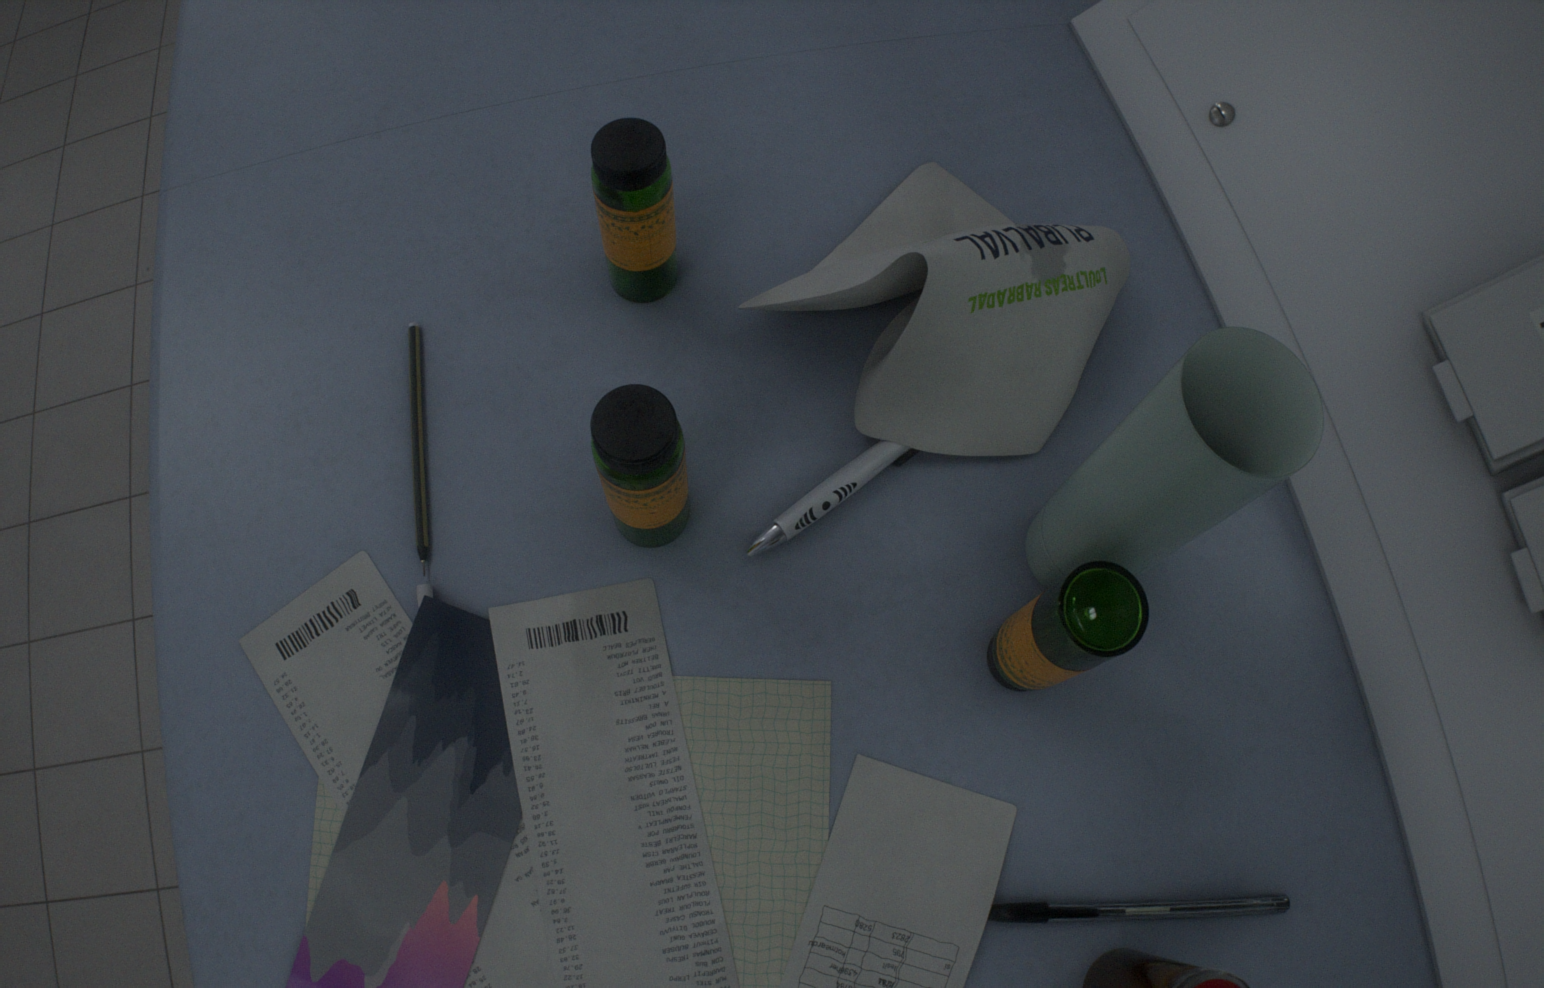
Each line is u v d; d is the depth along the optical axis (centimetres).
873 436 42.6
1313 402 26.8
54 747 123.2
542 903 36.8
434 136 49.4
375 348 45.1
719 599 41.2
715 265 46.7
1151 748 39.1
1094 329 42.4
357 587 41.2
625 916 36.7
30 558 132.7
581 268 46.6
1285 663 40.2
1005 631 37.2
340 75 51.1
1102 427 44.0
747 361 44.9
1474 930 34.2
